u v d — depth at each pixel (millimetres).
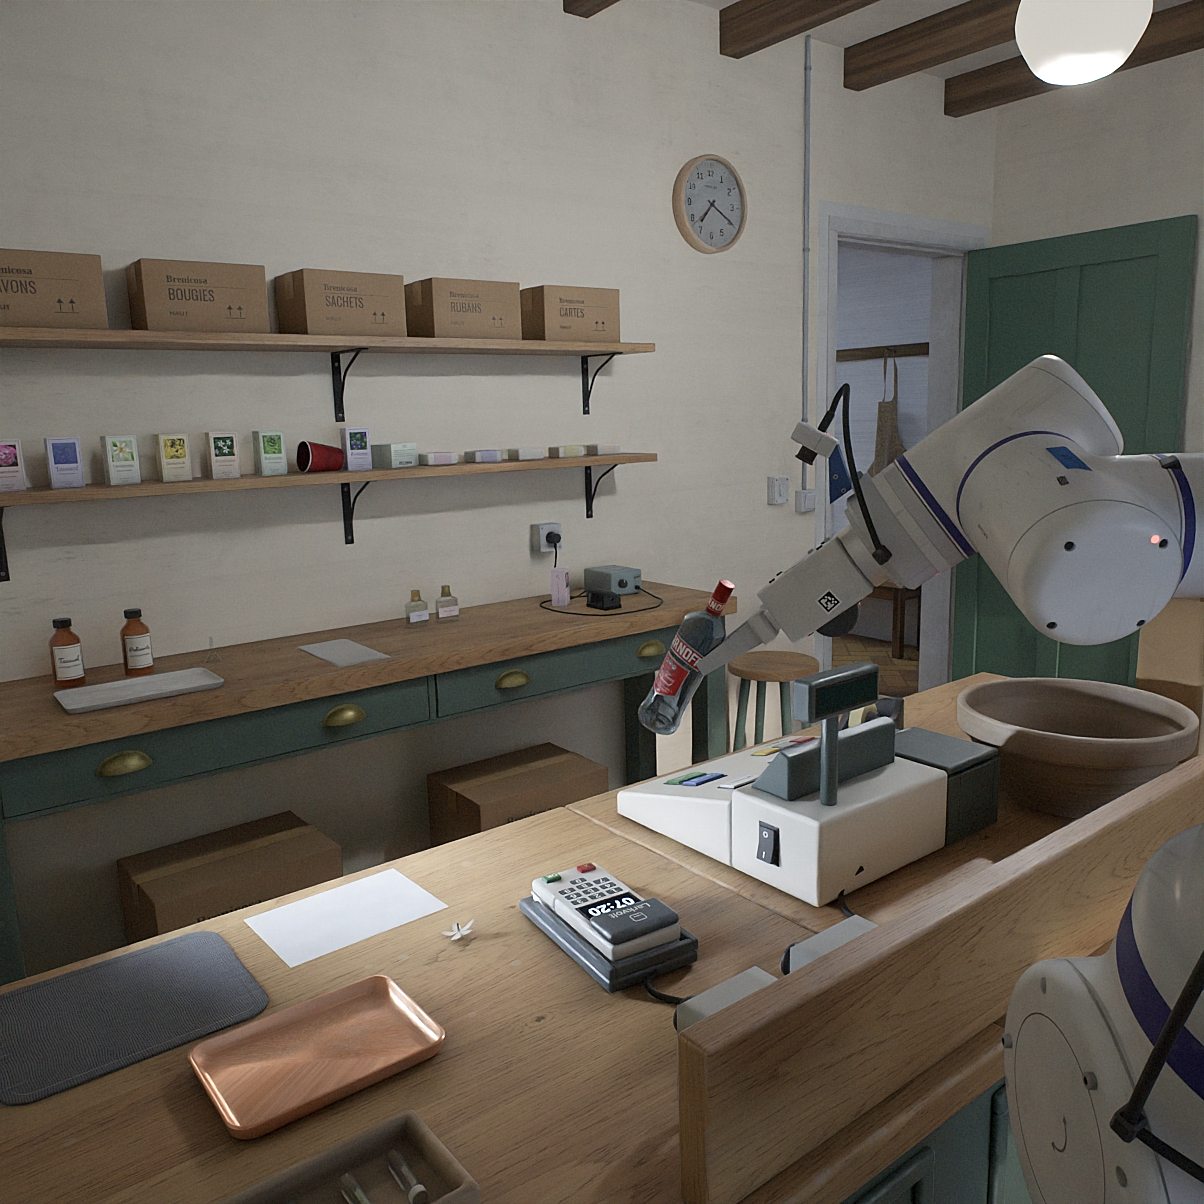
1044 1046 514
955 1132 888
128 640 2169
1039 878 860
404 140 2585
